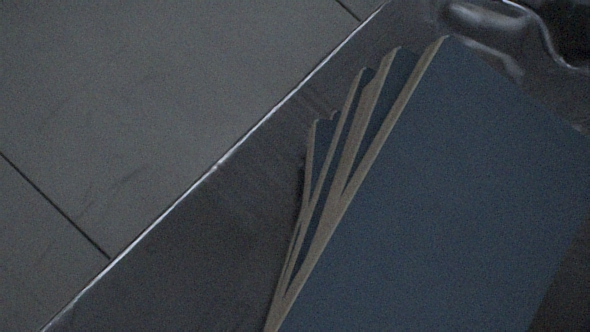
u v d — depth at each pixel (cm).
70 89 160.3
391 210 68.3
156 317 79.6
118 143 159.3
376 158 68.5
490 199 70.1
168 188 158.6
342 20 165.9
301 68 163.8
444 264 68.7
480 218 69.7
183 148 160.0
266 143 82.8
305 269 67.4
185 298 80.0
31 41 161.3
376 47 85.1
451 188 69.5
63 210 156.7
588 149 72.4
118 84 161.0
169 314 79.7
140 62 162.0
